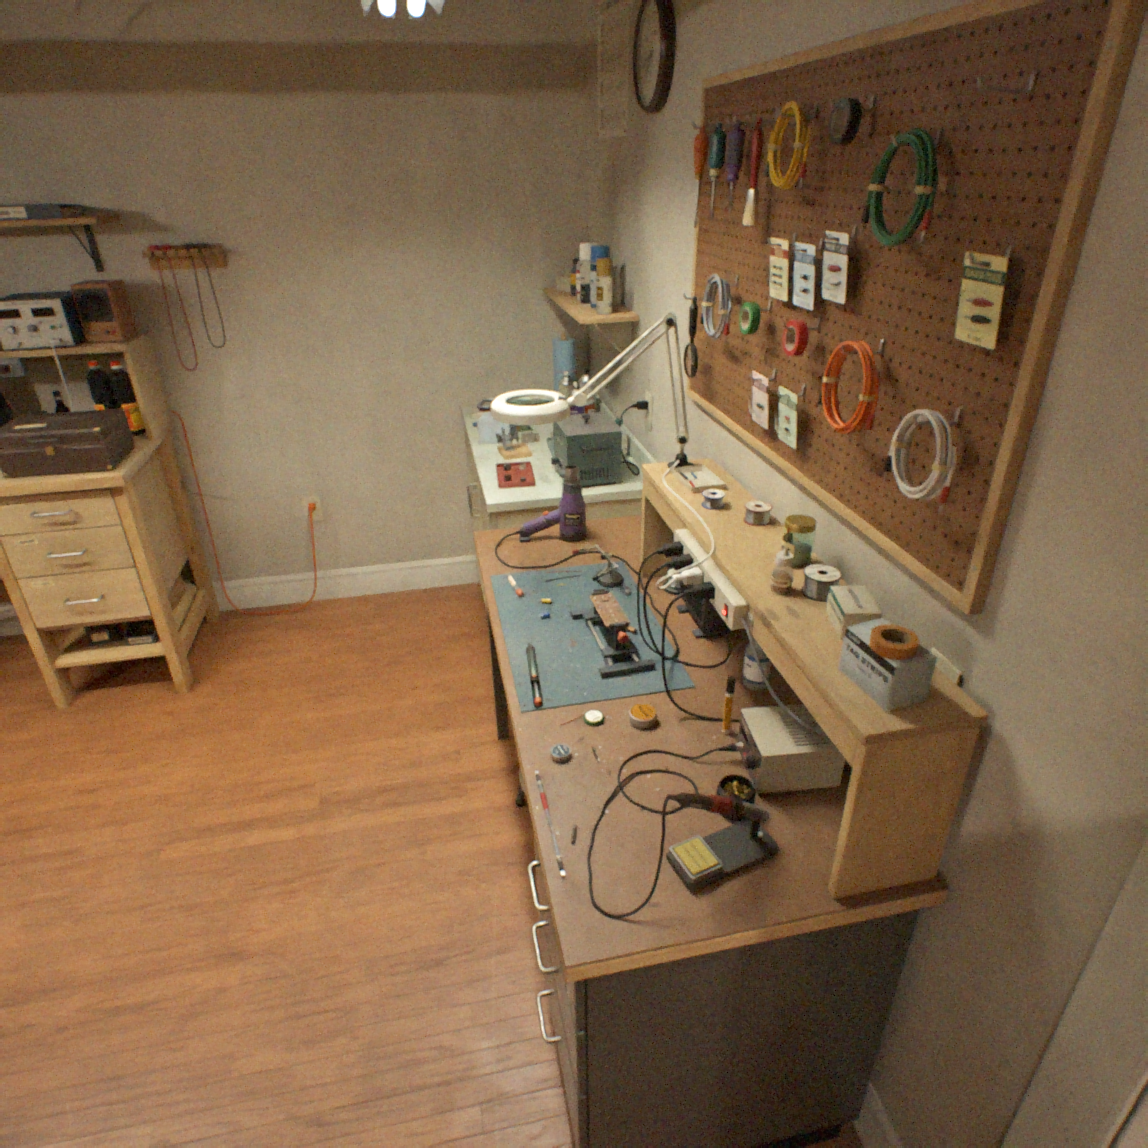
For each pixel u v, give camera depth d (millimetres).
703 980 1182
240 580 3425
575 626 1843
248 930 2007
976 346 983
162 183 2692
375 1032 1765
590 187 2948
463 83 2742
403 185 2850
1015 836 1040
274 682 2976
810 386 1414
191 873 2172
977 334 944
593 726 1519
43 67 2480
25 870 2189
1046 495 923
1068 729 929
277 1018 1797
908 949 1334
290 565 3446
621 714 1551
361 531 3443
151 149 2640
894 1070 1427
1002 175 908
